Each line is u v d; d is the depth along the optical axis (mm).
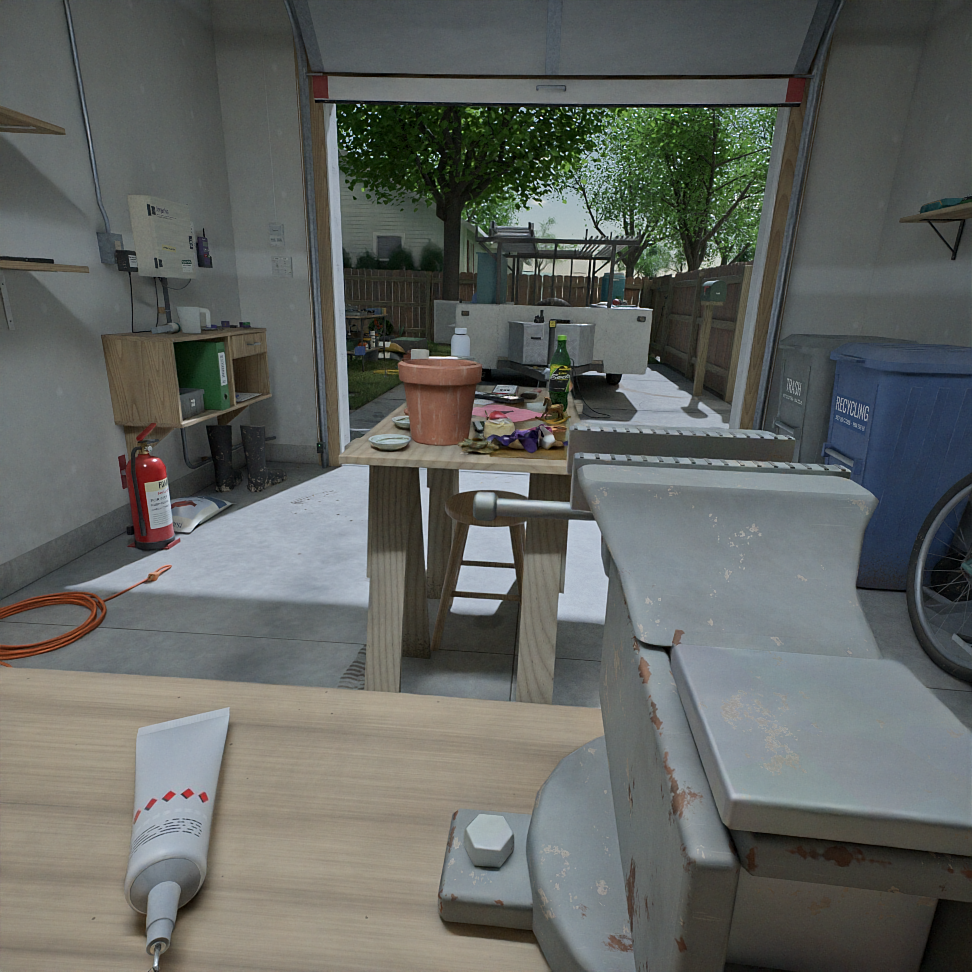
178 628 2095
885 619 2313
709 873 115
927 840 112
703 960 121
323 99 3412
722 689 144
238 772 252
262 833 225
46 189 2367
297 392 3967
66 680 307
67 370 2499
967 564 1913
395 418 1685
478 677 1874
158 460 2647
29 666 1875
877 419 2329
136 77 2836
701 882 116
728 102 3256
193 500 3066
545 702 1542
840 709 138
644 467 239
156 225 2838
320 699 297
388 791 244
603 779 224
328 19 3153
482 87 3324
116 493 2816
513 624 2181
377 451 1419
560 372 1896
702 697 141
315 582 2446
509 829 205
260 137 3560
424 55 3249
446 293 12843
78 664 1889
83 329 2573
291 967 182
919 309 3060
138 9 2839
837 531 211
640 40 3117
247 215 3685
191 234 3111
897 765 123
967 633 2230
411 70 3314
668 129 17282
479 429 1646
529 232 6496
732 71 3203
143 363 2690
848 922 136
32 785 245
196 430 3426
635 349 6542
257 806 236
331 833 225
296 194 3630
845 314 3579
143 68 2881
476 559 2703
